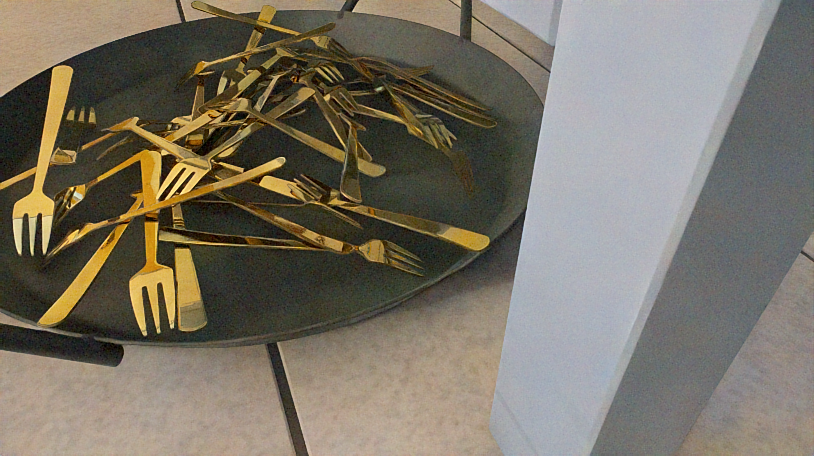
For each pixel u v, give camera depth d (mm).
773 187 105
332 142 418
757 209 107
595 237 124
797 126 95
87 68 465
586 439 151
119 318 291
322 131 430
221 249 330
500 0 136
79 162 399
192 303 270
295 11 538
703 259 111
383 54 528
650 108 100
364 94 457
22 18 633
